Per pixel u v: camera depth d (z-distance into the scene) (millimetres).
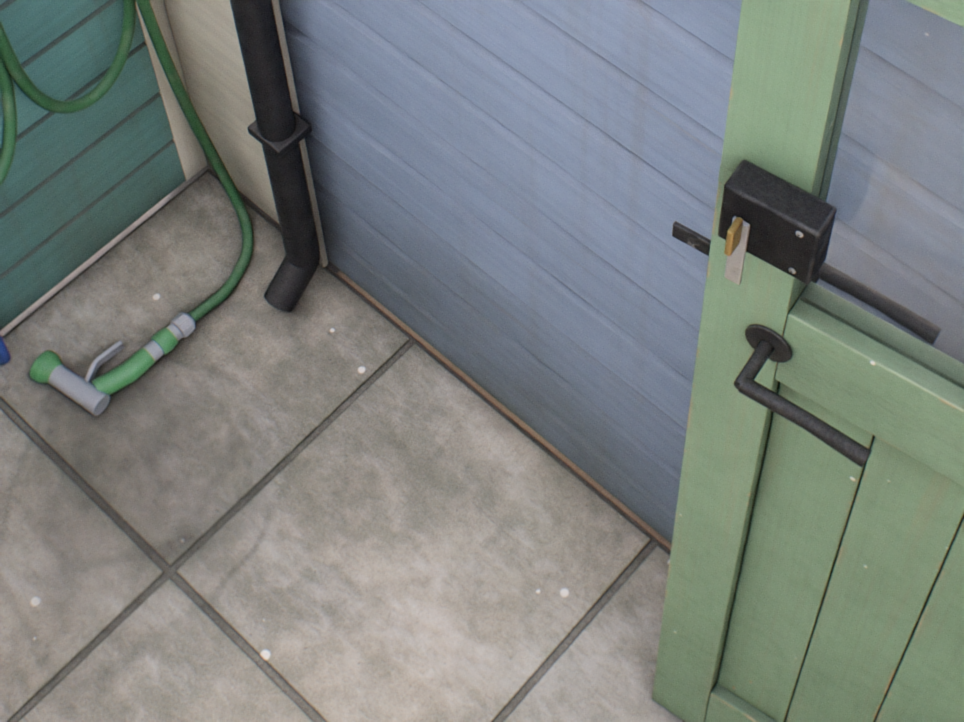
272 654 2253
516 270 2142
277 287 2531
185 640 2265
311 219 2456
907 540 1548
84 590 2308
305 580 2318
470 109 1961
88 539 2354
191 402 2488
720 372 1511
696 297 1847
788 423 1531
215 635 2269
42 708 2208
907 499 1498
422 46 1947
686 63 1582
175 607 2294
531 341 2248
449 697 2218
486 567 2330
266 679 2232
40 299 2645
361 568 2329
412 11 1912
